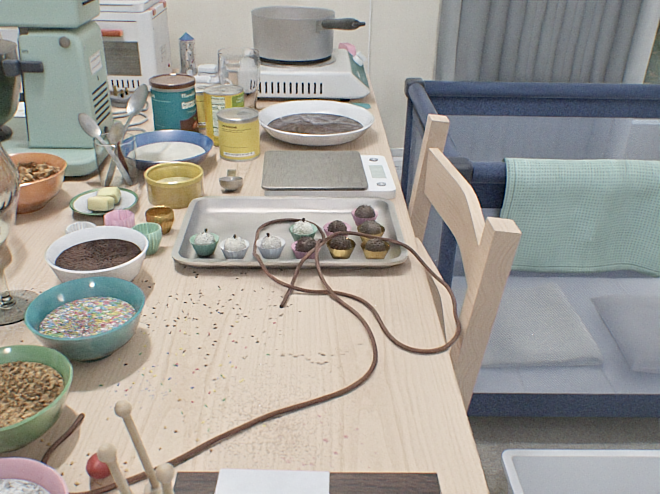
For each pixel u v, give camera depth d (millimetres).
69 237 814
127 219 888
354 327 741
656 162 1255
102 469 527
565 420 1690
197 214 976
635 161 1254
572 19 1791
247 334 726
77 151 1121
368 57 1895
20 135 1188
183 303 778
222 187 1062
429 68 1926
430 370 676
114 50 1503
